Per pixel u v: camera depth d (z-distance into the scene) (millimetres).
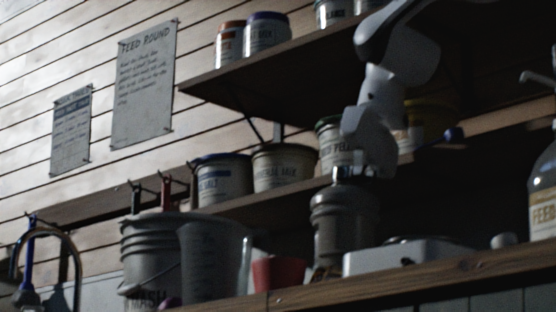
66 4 4104
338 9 2829
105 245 3607
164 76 3567
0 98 4301
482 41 2682
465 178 2532
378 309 1955
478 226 2565
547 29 2543
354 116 2310
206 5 3499
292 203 2776
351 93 2963
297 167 2839
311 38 2770
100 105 3799
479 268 1788
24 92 4181
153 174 3470
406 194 2664
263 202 2780
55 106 3998
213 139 3332
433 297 1873
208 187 2978
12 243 4013
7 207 4089
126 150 3635
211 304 2237
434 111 2530
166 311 2332
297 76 2975
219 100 3161
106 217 3636
